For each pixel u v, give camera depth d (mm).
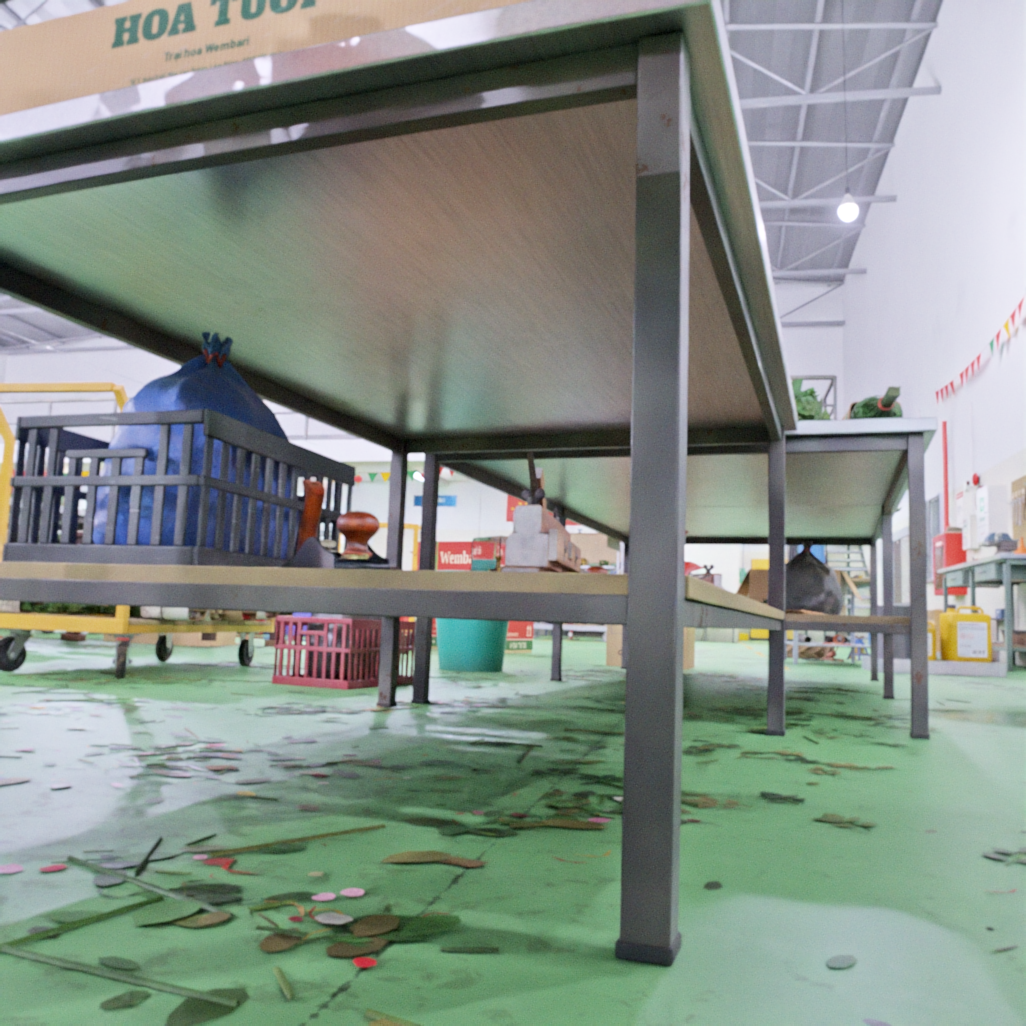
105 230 1226
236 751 1610
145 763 1461
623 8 756
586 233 1189
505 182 1057
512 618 758
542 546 933
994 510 8764
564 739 1960
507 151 986
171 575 953
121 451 1132
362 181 1066
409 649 3464
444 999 600
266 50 921
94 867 857
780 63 12936
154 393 1234
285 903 781
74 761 1447
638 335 746
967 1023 582
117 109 937
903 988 640
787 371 1828
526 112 836
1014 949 724
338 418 2288
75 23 1010
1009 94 8631
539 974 650
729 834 1118
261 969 637
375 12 887
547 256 1269
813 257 19466
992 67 9163
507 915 780
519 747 1833
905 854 1038
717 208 1048
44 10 12123
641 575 719
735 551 16662
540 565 931
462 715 2401
